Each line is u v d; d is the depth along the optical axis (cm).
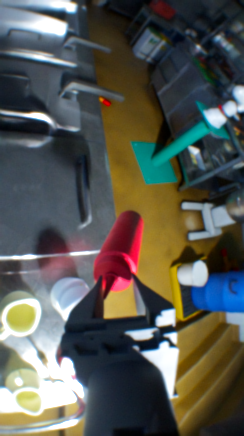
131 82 241.7
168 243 185.6
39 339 36.7
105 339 10.7
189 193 226.4
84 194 44.7
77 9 91.1
